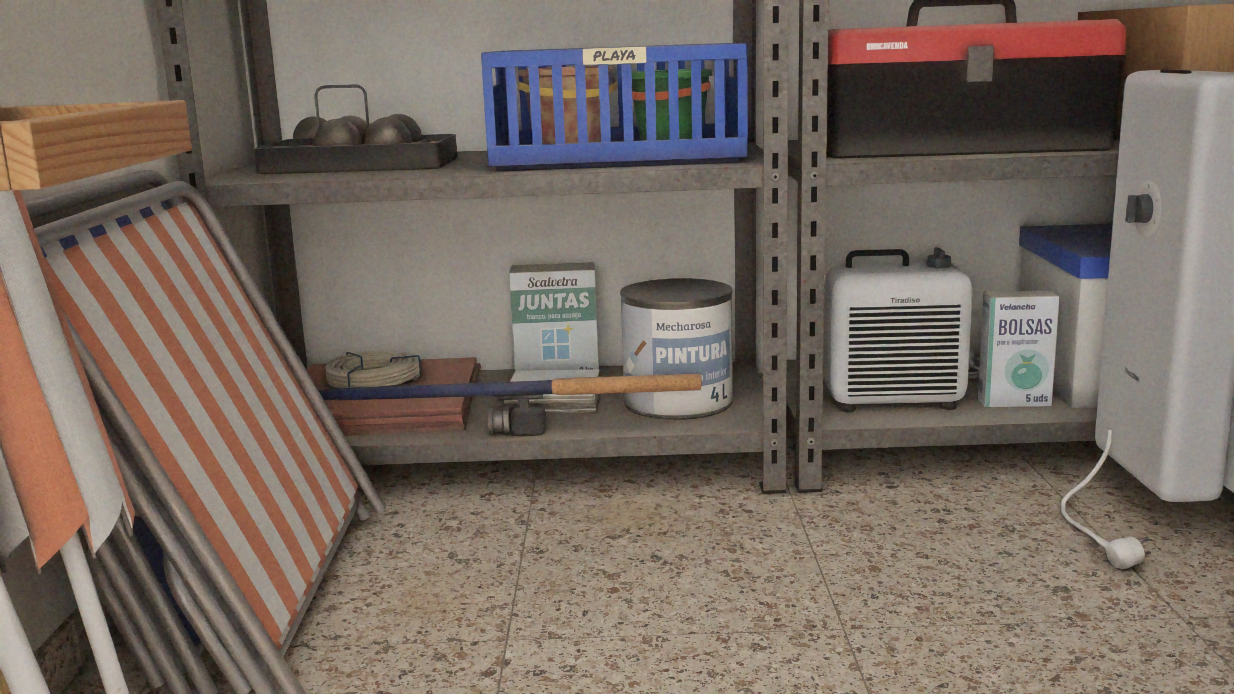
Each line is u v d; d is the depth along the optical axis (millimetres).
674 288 1848
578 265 2018
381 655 1323
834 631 1341
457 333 2113
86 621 1058
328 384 1908
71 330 1090
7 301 948
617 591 1457
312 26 1965
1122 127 1560
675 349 1765
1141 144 1506
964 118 1648
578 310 1995
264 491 1354
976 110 1644
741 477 1820
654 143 1646
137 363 1207
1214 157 1362
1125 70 1767
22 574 1199
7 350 949
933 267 1780
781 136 1605
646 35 1971
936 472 1812
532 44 1974
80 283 1175
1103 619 1347
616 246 2070
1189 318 1417
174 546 1148
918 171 1623
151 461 1124
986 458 1863
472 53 1978
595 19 1964
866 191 2046
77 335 1094
